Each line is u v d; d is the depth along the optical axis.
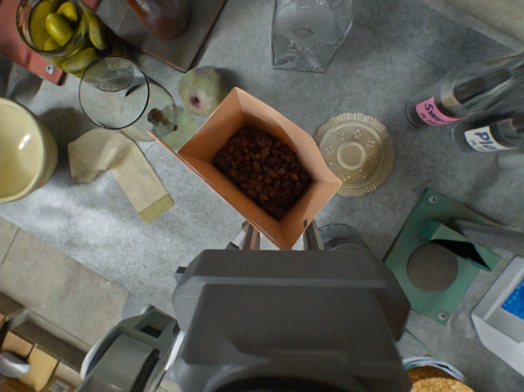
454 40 0.341
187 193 0.437
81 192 0.450
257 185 0.293
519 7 0.277
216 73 0.370
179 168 0.436
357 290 0.114
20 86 0.448
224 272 0.127
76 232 0.454
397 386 0.082
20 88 0.448
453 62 0.377
